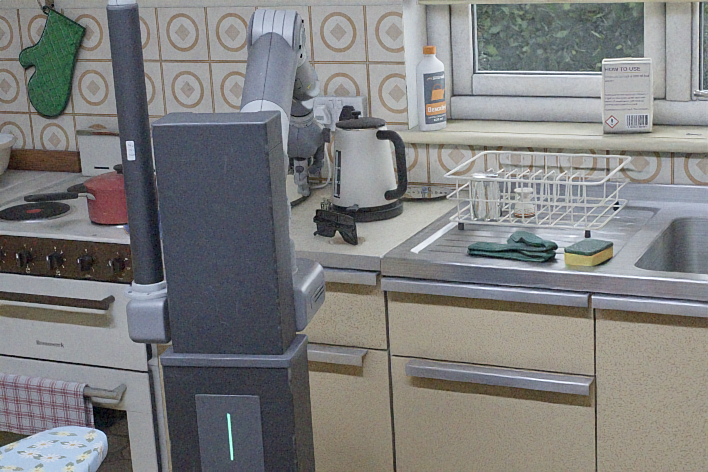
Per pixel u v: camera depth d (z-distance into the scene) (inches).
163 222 89.16
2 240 131.20
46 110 152.72
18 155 156.72
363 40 135.75
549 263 110.04
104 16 147.77
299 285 93.81
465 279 111.56
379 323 116.99
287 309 91.08
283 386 89.82
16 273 133.07
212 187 87.84
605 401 110.10
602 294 107.14
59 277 130.90
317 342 120.11
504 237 118.96
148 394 128.25
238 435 91.32
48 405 130.22
